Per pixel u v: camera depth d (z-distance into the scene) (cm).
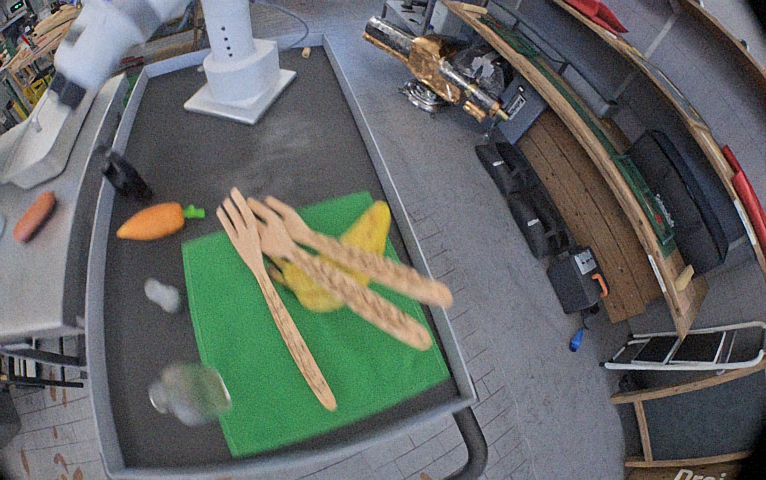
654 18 70.9
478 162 166.8
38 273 25.1
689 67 64.8
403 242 40.5
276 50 48.8
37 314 22.5
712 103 59.7
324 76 56.6
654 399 80.4
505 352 114.7
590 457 90.3
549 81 113.7
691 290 69.0
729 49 38.7
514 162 162.9
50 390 67.4
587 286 114.3
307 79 55.4
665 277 71.0
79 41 10.3
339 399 29.6
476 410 101.3
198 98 47.5
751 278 51.2
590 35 112.8
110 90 44.6
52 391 67.6
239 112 46.7
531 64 119.7
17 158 26.3
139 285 31.4
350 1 273.3
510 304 126.1
